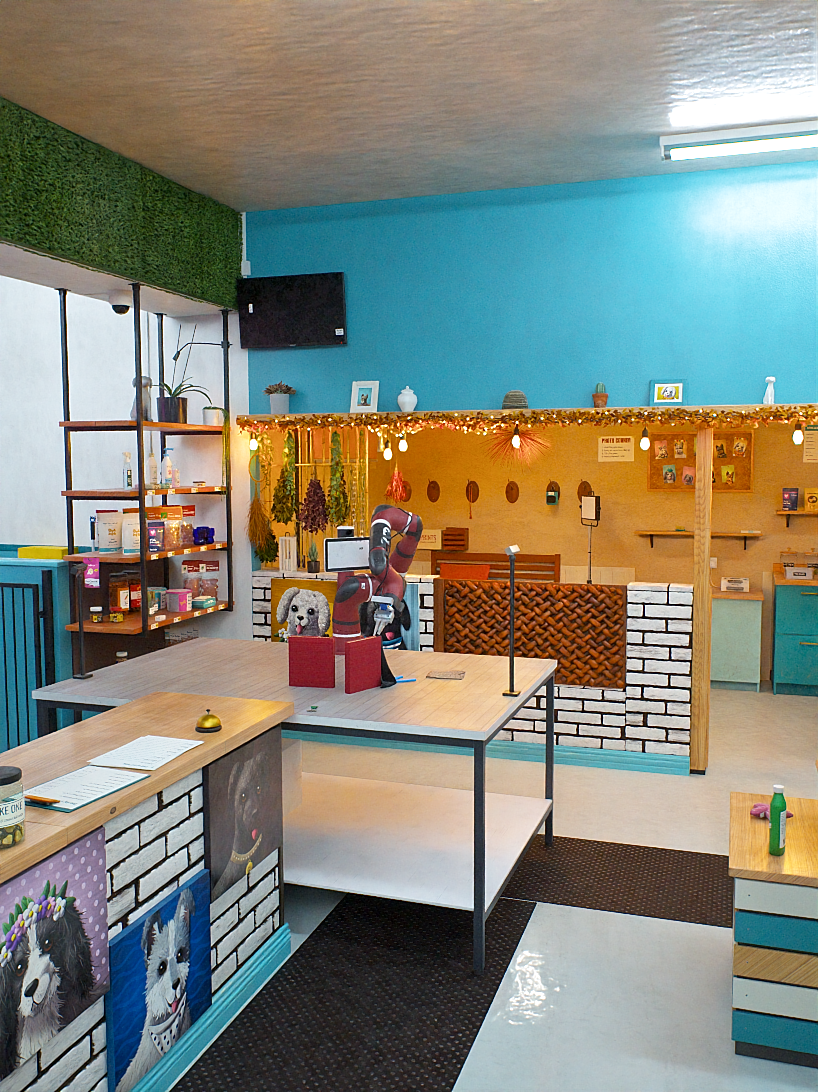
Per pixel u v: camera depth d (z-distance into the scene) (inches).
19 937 88.69
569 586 230.92
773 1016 117.97
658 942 147.69
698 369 217.98
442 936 149.58
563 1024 126.34
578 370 226.16
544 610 233.41
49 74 159.74
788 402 212.78
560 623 232.29
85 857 97.53
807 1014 116.33
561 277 225.63
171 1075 114.01
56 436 271.89
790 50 151.43
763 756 239.81
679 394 218.37
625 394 223.32
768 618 320.78
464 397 235.03
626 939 148.65
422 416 231.34
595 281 223.34
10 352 274.35
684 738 225.53
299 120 181.78
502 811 177.34
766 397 211.11
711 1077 115.40
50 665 221.24
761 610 302.93
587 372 225.56
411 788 189.95
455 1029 125.11
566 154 202.62
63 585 222.97
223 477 256.85
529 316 228.64
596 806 205.68
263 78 161.74
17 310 272.49
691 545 326.60
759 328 213.38
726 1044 121.90
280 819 139.74
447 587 240.25
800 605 297.08
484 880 137.85
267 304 244.33
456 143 195.32
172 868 114.59
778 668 300.52
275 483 268.56
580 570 338.61
